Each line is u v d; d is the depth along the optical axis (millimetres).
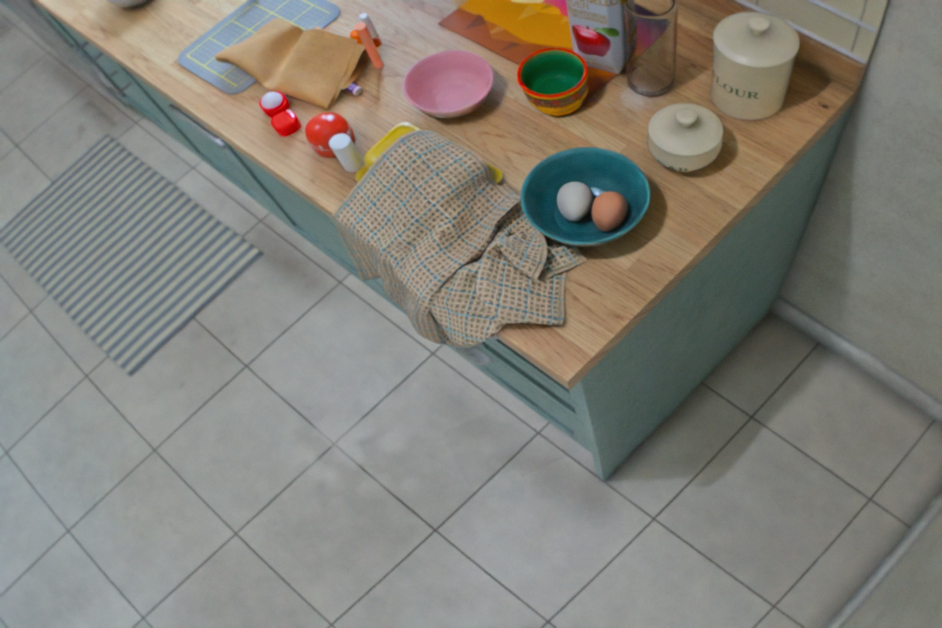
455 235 1048
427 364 1975
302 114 1198
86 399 2087
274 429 1966
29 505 1981
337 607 1757
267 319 2099
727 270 1205
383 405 1948
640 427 1621
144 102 1985
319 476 1897
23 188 2458
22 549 1930
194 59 1289
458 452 1870
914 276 1361
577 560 1723
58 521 1949
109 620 1817
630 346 1072
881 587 1487
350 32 1186
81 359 2143
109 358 2129
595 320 985
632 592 1674
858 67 1016
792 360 1832
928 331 1471
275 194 1750
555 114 1119
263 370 2038
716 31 983
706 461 1769
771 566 1647
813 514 1677
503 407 1899
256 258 2180
